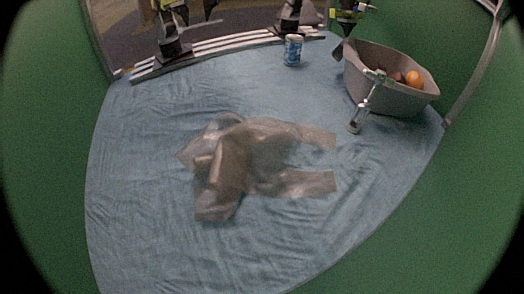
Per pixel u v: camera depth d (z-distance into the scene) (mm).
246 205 302
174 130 415
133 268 178
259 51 710
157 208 279
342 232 262
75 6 223
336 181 336
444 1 265
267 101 494
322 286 155
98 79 471
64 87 245
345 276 149
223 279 204
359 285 105
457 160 161
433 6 329
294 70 611
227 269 218
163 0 305
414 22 460
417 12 420
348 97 521
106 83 542
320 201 308
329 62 672
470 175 91
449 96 424
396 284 65
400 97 378
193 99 495
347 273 154
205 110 465
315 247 247
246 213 292
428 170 296
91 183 279
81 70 343
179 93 515
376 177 336
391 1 510
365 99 357
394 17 543
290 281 205
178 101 490
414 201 220
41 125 137
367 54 555
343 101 507
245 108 473
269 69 609
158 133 406
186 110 464
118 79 598
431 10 350
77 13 252
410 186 310
